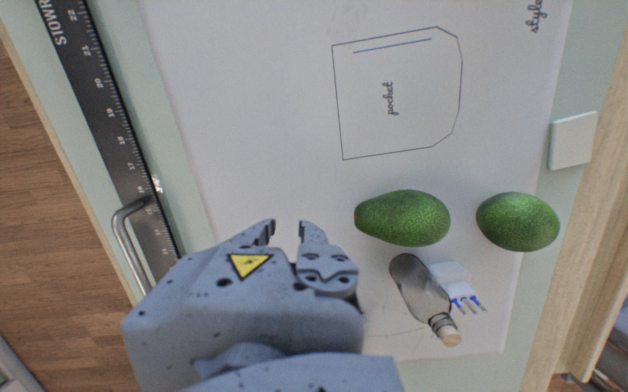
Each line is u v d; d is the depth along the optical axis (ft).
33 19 0.642
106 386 5.713
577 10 0.619
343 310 0.184
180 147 0.758
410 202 0.649
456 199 0.807
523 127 0.722
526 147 0.743
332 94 0.697
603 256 0.977
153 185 0.790
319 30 0.641
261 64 0.672
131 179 0.771
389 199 0.685
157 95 0.705
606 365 2.651
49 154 3.727
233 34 0.647
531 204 0.640
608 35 0.637
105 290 4.673
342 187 0.798
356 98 0.700
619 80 0.679
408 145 0.746
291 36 0.647
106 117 0.704
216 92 0.699
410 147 0.748
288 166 0.775
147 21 0.639
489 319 0.994
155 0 0.623
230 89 0.696
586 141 0.719
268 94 0.699
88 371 5.529
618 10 0.617
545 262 0.892
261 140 0.747
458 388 1.153
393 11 0.624
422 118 0.717
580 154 0.733
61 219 4.130
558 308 0.976
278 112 0.716
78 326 5.026
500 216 0.665
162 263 0.886
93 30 0.628
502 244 0.698
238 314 0.182
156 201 0.798
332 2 0.619
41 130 3.598
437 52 0.656
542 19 0.626
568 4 0.614
